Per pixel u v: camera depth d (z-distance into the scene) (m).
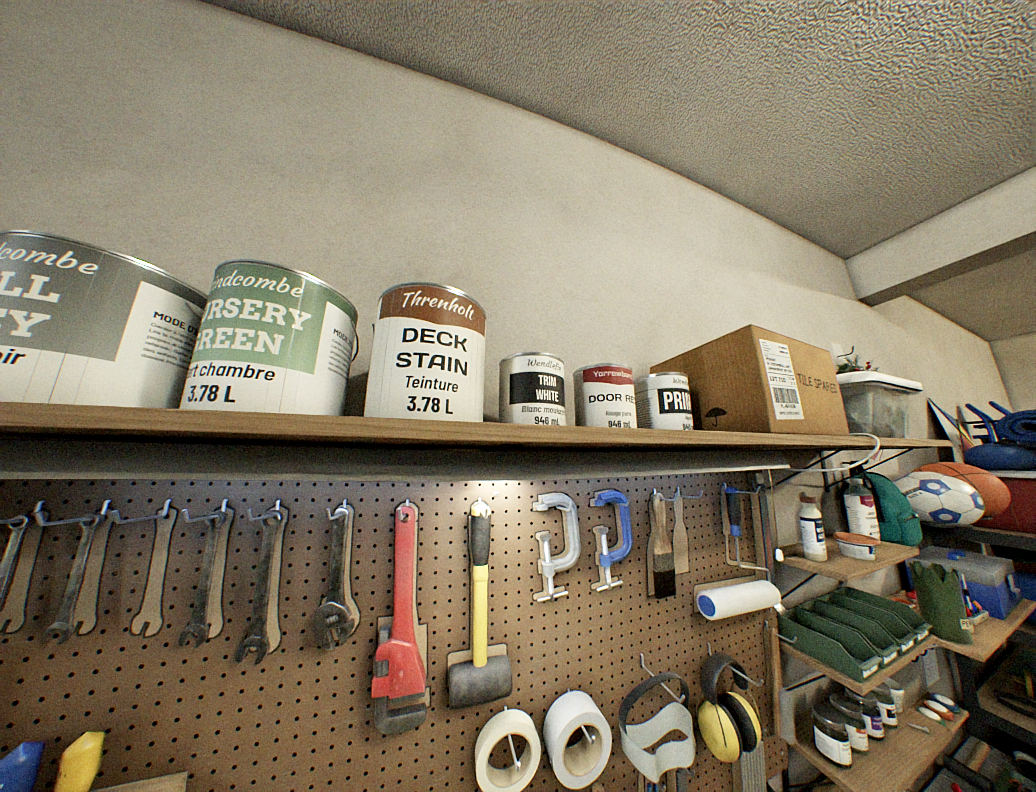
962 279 1.352
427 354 0.305
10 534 0.279
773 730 0.564
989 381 1.882
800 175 0.884
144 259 0.405
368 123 0.579
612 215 0.760
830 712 0.565
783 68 0.617
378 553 0.403
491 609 0.436
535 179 0.697
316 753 0.331
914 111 0.674
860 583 0.834
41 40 0.406
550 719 0.409
